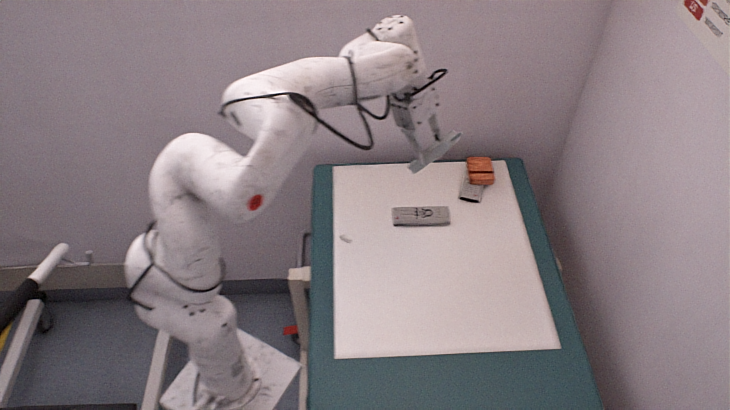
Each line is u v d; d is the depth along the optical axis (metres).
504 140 1.650
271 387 1.158
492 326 1.254
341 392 1.155
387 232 1.440
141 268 0.875
